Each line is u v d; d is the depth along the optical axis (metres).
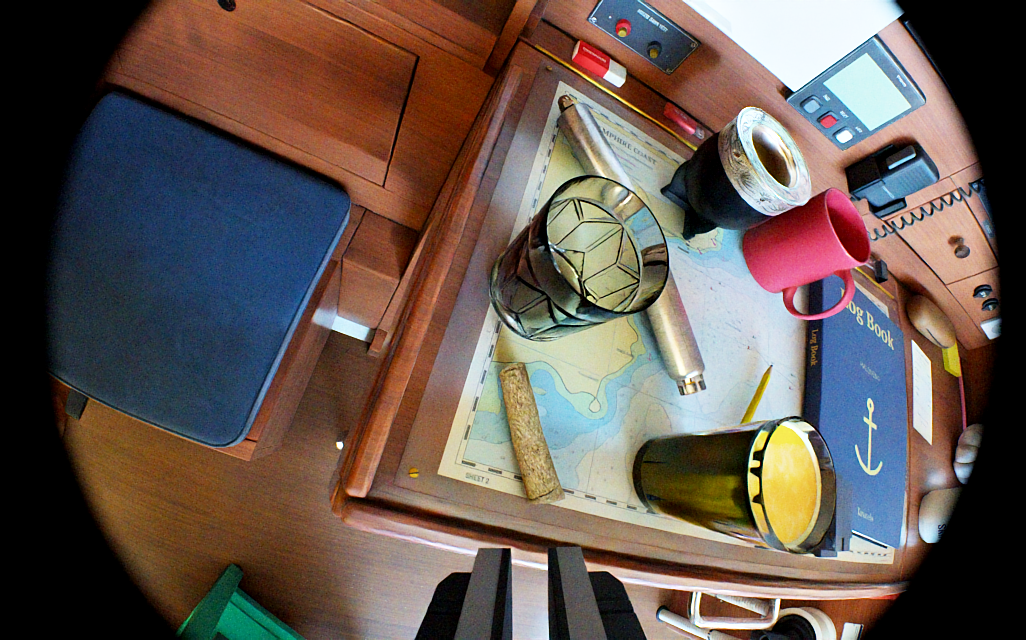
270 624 0.683
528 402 0.269
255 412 0.531
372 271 0.686
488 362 0.289
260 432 0.549
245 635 0.648
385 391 0.230
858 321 0.482
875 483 0.413
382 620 0.875
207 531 0.786
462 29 0.370
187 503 0.785
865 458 0.415
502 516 0.263
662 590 1.184
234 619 0.650
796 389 0.424
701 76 0.432
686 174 0.375
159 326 0.475
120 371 0.445
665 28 0.393
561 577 0.070
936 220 0.494
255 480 0.855
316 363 0.979
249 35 0.420
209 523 0.792
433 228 0.349
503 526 0.262
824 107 0.401
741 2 0.315
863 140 0.435
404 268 0.705
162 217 0.508
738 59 0.402
